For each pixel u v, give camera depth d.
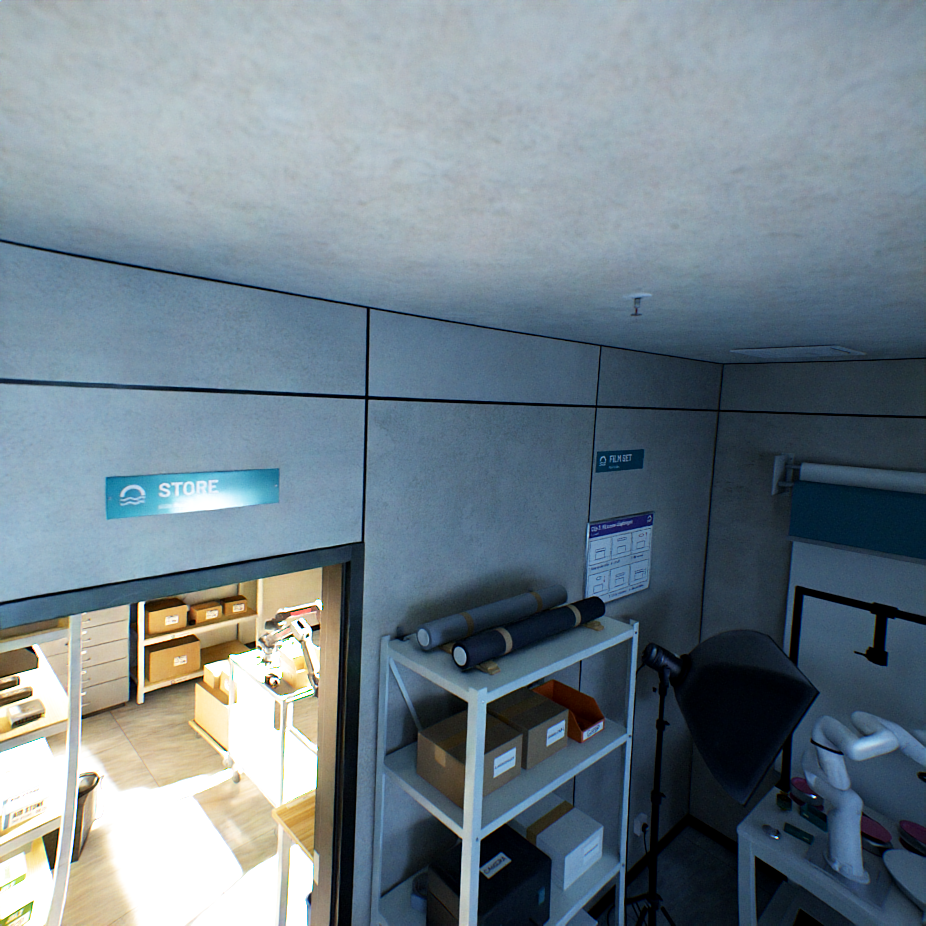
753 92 0.538
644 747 3.339
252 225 1.000
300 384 1.678
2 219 1.075
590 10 0.434
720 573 3.581
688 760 3.751
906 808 2.975
